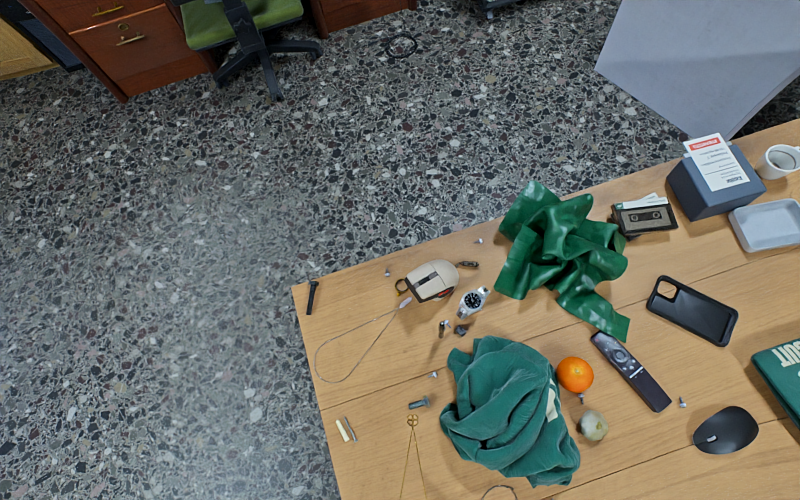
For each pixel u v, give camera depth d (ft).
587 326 2.989
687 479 2.634
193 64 7.228
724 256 3.074
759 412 2.728
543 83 6.781
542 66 6.893
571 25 7.128
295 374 5.568
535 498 2.665
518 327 3.023
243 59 6.995
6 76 7.709
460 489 2.716
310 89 7.120
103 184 6.818
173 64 7.112
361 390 2.965
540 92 6.729
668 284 3.041
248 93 7.196
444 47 7.187
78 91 7.538
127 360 5.814
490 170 6.340
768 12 4.668
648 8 5.497
